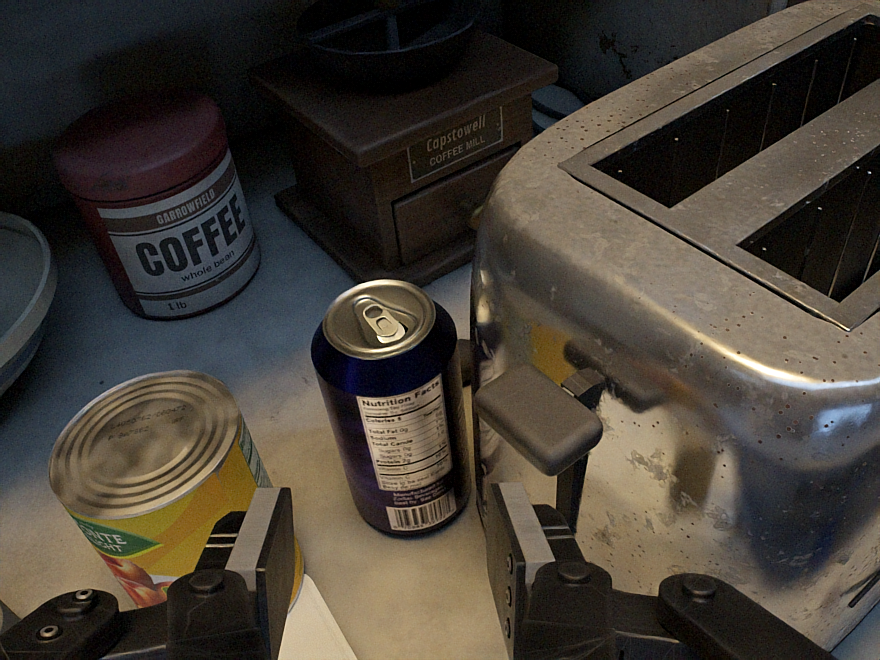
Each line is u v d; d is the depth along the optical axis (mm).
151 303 490
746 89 283
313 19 480
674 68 292
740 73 283
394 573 361
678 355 197
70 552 382
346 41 495
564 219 231
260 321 493
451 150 471
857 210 255
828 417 179
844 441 181
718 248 214
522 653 94
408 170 460
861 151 241
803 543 204
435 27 496
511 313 244
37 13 522
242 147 651
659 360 201
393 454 323
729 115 285
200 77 609
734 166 308
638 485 227
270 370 462
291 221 568
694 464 203
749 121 297
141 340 491
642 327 204
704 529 214
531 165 253
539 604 114
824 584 224
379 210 464
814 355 184
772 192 230
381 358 294
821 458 184
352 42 496
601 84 634
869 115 256
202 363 471
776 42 301
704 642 107
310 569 366
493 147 491
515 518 145
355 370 297
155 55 581
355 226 506
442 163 472
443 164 473
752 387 185
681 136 273
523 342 244
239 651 94
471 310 276
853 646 315
